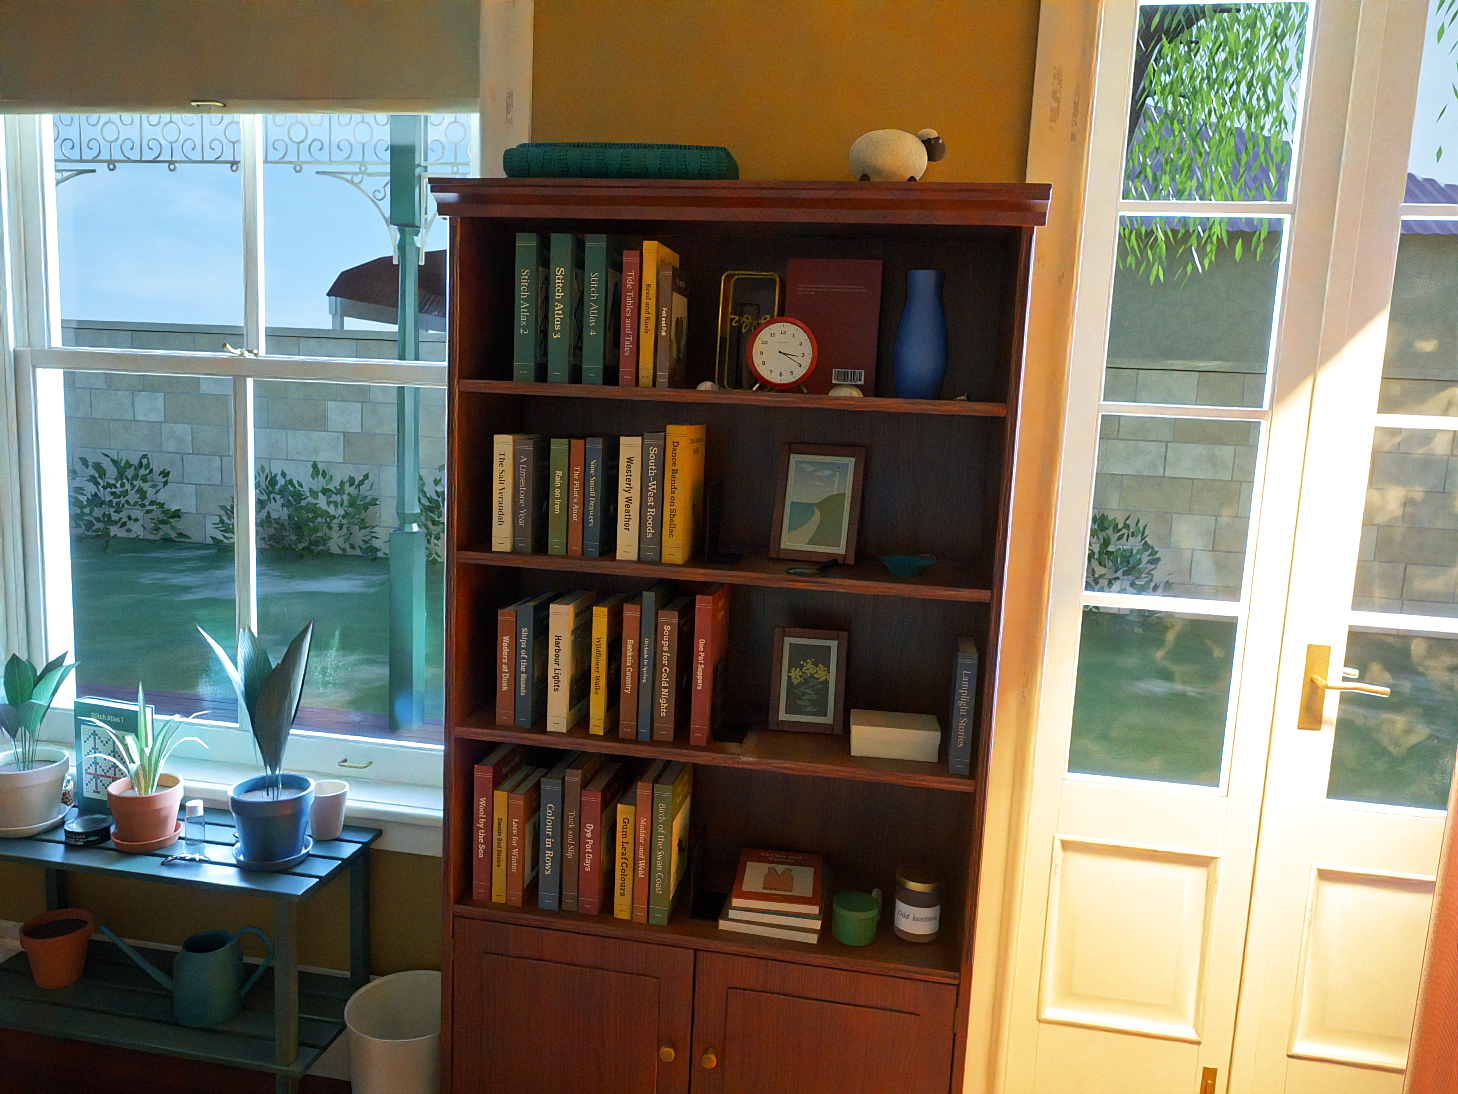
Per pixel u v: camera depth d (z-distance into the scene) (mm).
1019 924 1964
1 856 1969
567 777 1781
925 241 1811
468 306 1709
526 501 1728
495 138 1940
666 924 1774
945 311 1820
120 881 2313
